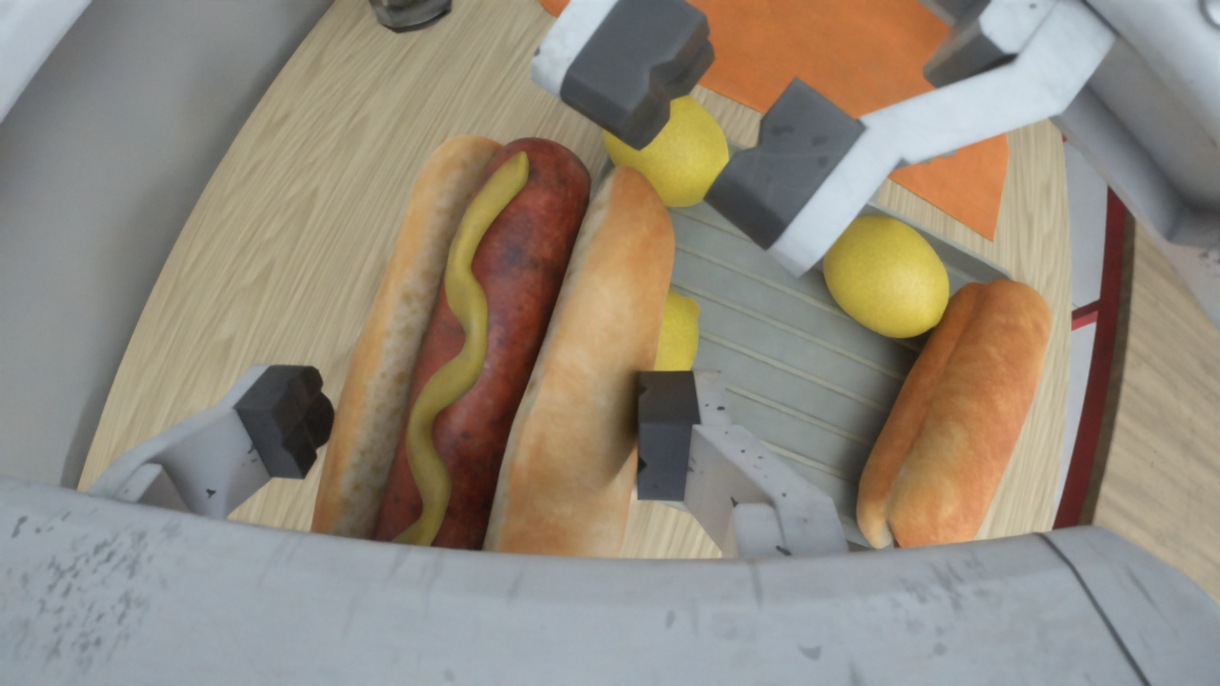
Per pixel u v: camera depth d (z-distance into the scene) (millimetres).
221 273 264
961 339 216
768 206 54
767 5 322
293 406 89
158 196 261
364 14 314
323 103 293
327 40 307
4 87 129
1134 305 318
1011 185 297
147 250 266
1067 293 280
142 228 257
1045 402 262
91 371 245
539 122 291
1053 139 311
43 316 203
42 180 180
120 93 207
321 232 272
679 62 55
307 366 94
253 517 234
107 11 178
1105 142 57
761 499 67
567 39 54
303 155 284
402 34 308
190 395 247
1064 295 279
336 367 254
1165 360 308
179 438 73
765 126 52
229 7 252
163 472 66
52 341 212
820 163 52
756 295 263
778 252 57
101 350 249
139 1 192
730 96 299
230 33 263
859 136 50
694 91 300
